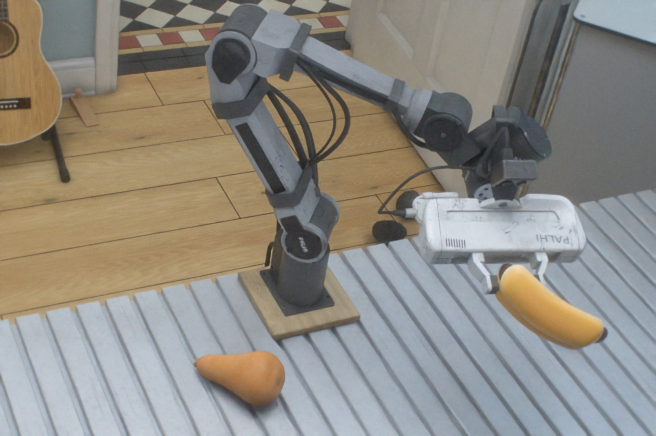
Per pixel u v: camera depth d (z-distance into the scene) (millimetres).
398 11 3500
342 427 1443
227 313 1575
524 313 1295
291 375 1501
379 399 1494
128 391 1438
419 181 3352
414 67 3412
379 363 1542
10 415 1395
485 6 3018
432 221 1329
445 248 1313
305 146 3406
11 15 2934
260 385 1409
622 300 1723
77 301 2751
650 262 1807
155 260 2909
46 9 3232
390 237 3079
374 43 3655
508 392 1535
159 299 1577
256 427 1422
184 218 3058
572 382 1568
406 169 3390
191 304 1578
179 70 3636
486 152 1336
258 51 1350
